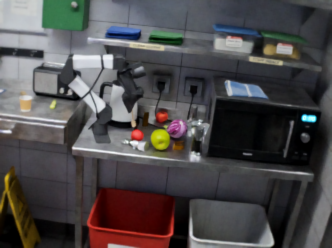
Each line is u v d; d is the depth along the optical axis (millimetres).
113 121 2278
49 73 2295
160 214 2585
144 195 2550
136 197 2557
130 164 2601
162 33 2172
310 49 2300
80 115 2368
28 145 2590
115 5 2268
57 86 2313
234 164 2014
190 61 2360
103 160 2600
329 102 2121
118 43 2057
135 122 2167
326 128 2126
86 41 2345
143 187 2654
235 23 2273
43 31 2314
